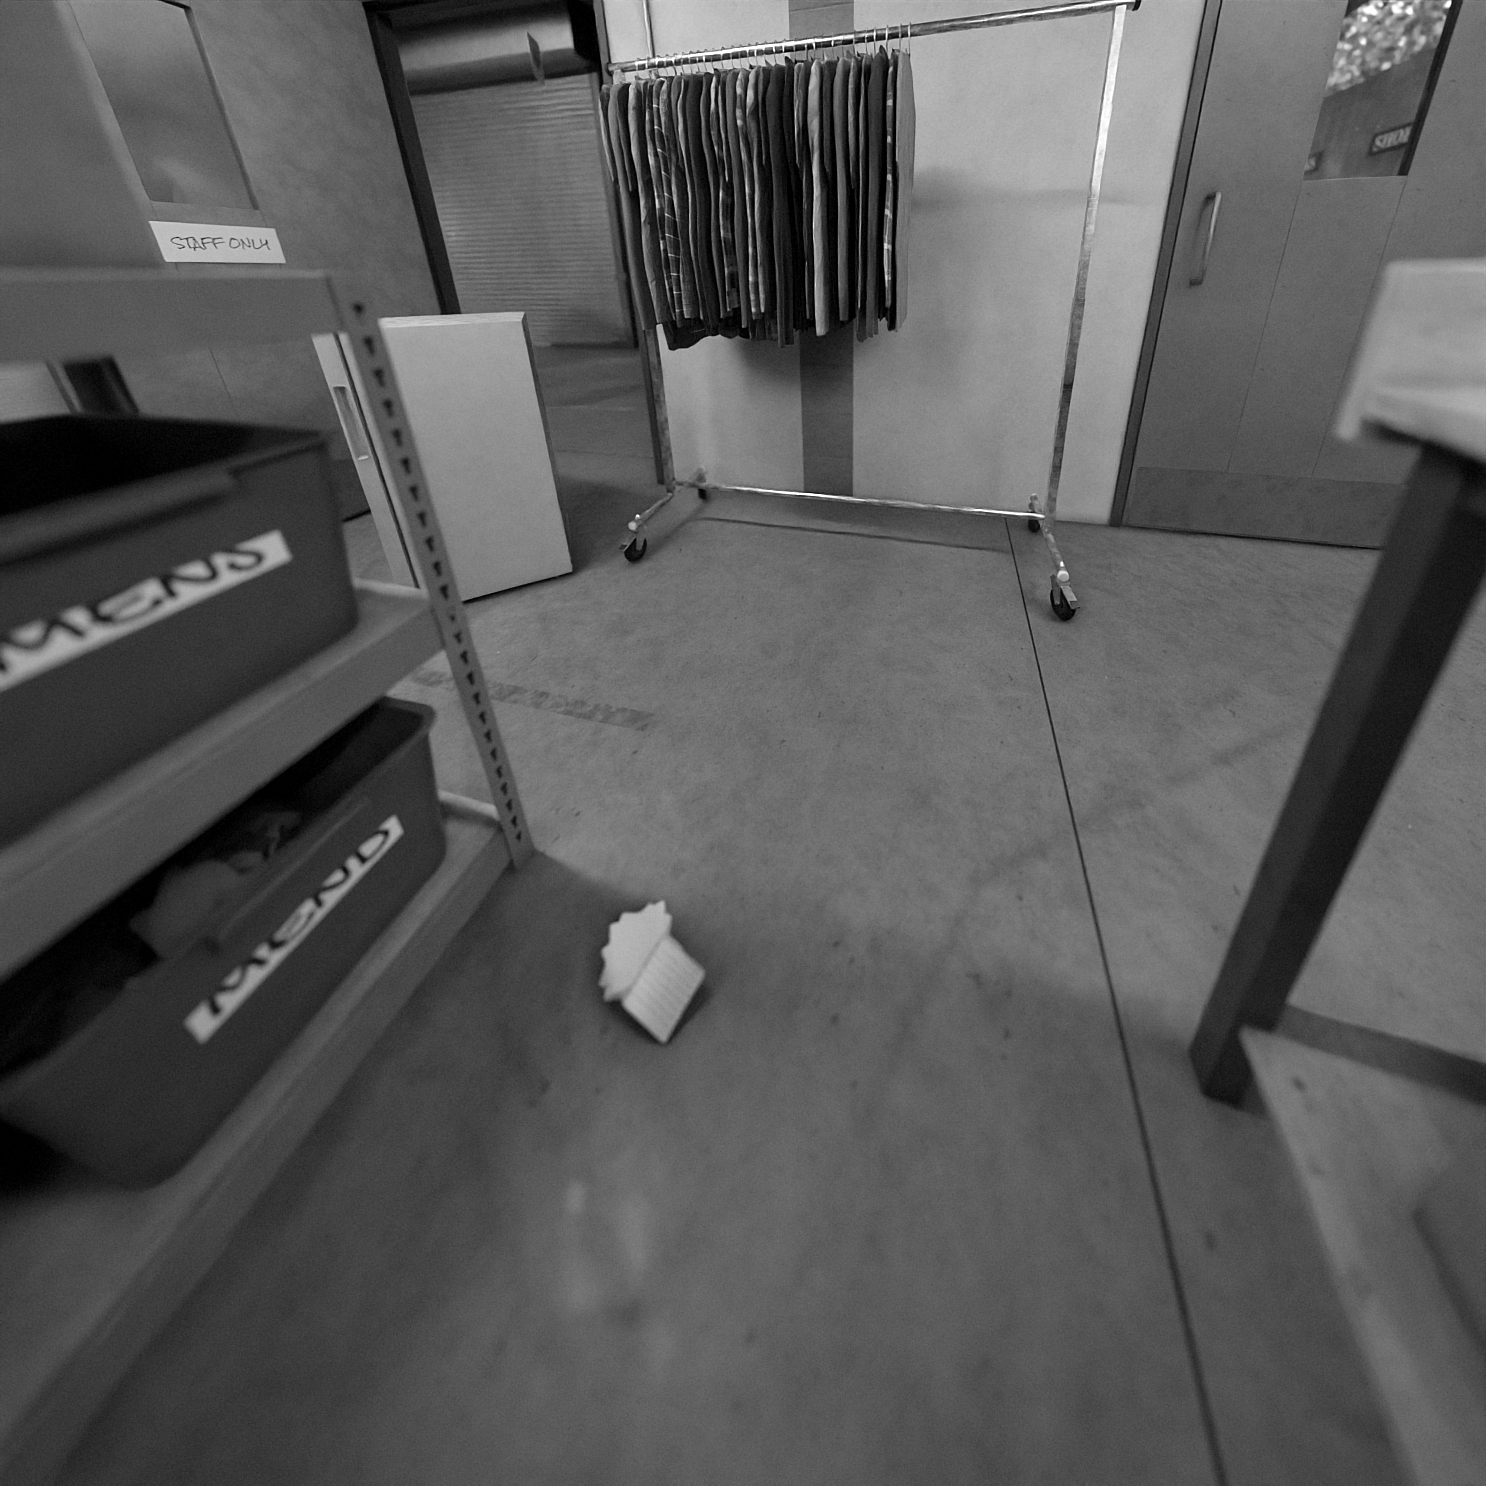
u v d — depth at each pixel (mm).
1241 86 1449
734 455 2260
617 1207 534
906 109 1274
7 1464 382
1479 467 339
